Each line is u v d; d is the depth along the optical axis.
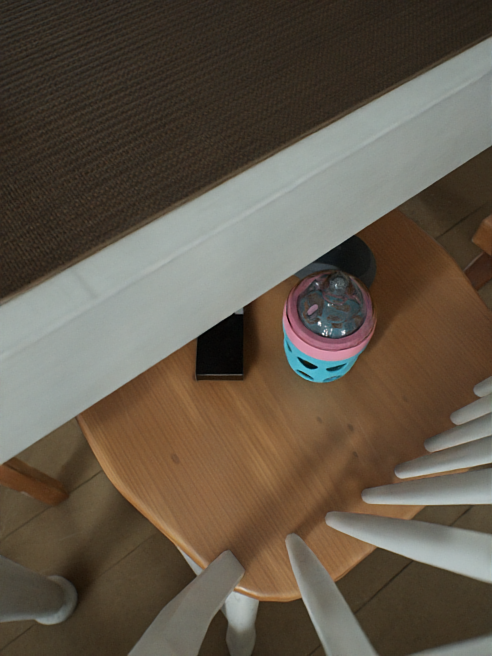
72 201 0.259
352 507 0.489
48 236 0.249
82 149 0.275
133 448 0.511
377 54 0.312
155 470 0.502
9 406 0.252
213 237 0.257
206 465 0.505
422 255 0.617
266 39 0.317
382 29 0.323
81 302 0.236
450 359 0.558
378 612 0.852
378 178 0.321
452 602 0.859
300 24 0.324
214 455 0.509
